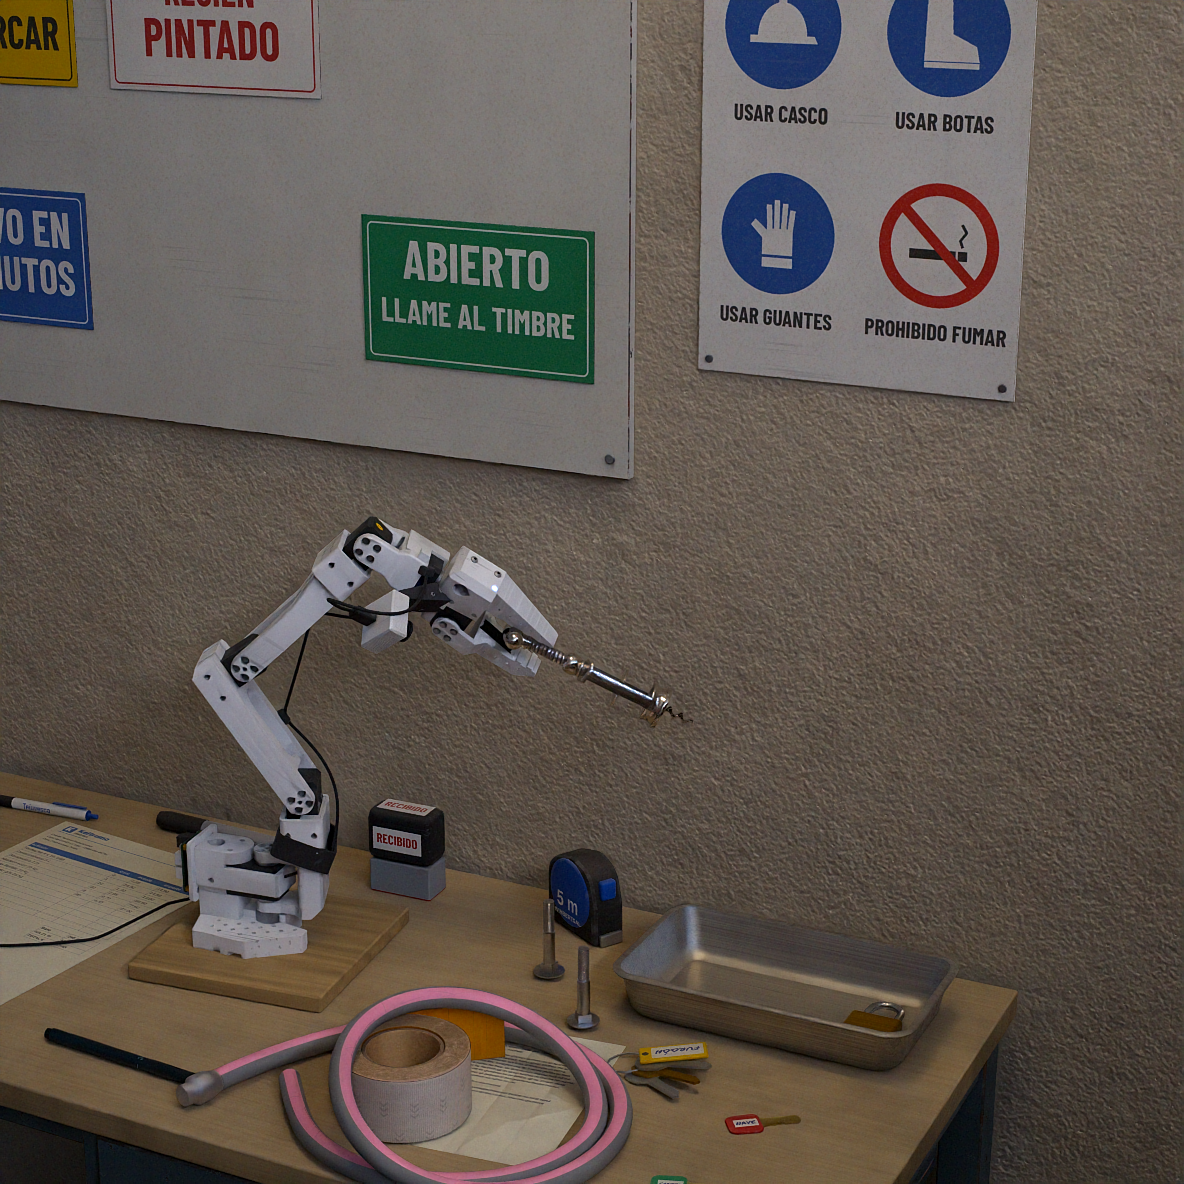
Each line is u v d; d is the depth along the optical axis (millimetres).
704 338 1719
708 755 1824
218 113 1847
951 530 1677
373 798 1987
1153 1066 1726
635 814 1871
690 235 1704
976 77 1571
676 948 1782
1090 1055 1747
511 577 1859
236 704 1713
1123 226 1558
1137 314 1571
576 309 1750
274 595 1973
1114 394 1594
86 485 2033
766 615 1765
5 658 2136
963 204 1601
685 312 1723
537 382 1785
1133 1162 1756
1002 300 1608
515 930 1842
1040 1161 1793
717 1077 1618
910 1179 1528
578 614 1841
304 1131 1520
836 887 1805
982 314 1617
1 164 1961
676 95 1677
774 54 1632
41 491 2058
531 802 1913
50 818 2055
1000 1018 1704
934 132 1596
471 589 1681
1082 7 1529
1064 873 1714
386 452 1879
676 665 1813
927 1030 1684
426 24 1740
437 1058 1545
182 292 1913
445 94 1750
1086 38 1533
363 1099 1527
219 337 1909
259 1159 1516
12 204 1966
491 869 1952
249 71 1821
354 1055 1530
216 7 1818
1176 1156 1738
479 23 1720
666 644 1812
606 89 1689
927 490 1677
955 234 1610
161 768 2087
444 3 1728
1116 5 1518
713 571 1775
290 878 1786
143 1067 1617
